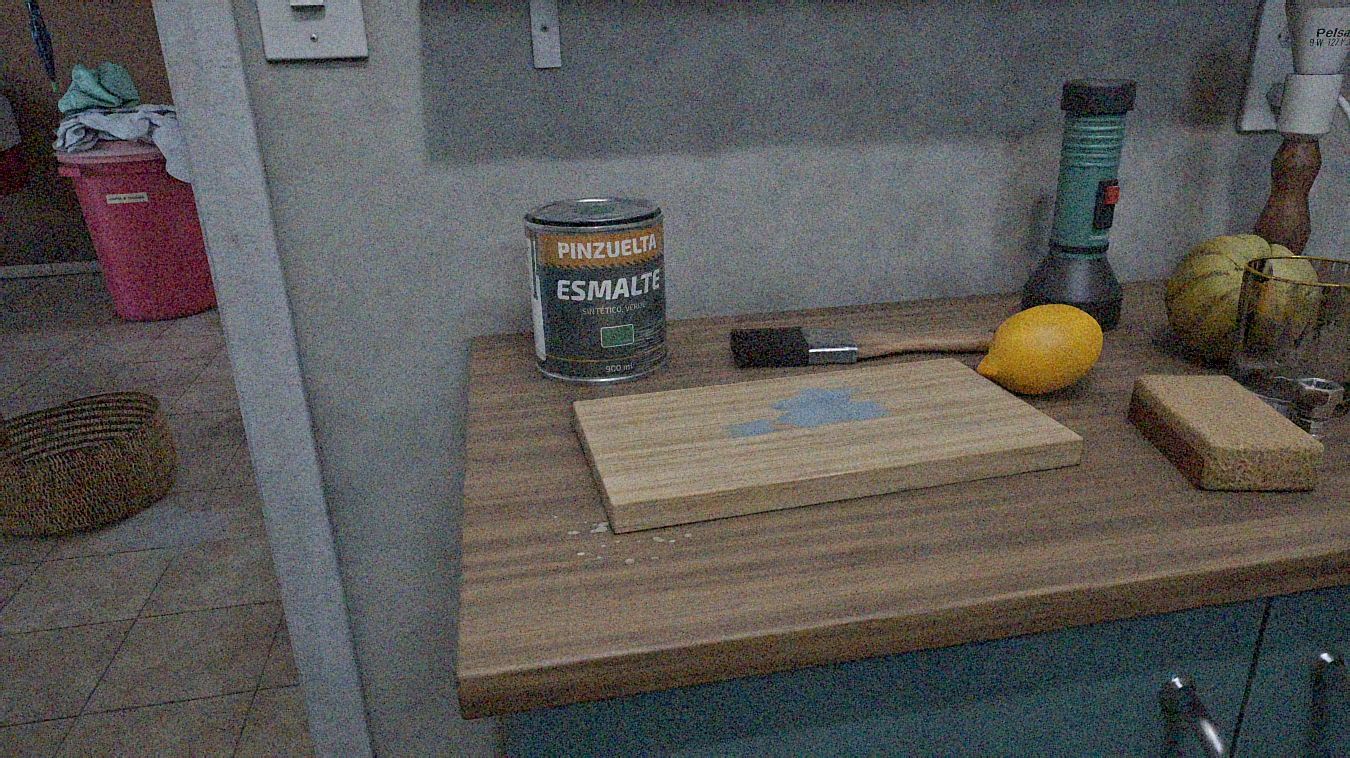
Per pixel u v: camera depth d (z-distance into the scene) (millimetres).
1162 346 736
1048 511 494
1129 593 436
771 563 453
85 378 3294
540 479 545
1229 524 476
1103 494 510
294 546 833
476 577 448
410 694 932
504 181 772
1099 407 624
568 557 463
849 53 790
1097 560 448
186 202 3879
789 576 442
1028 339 619
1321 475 524
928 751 475
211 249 733
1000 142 846
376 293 784
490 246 789
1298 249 769
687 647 397
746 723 444
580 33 742
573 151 774
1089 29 824
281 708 1639
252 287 745
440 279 790
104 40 4459
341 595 859
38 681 1726
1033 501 505
